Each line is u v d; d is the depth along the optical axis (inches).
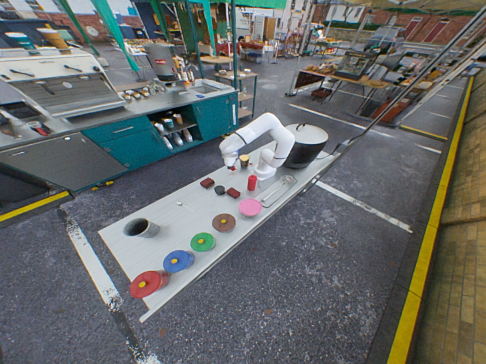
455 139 120.35
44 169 51.74
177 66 228.05
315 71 148.21
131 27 354.30
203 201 35.52
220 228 27.86
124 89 75.12
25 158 46.79
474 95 196.01
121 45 151.80
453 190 82.03
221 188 36.13
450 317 41.94
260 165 37.32
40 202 65.02
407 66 330.07
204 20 216.32
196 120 79.10
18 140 44.07
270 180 41.12
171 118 84.66
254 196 37.23
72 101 54.58
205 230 30.83
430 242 61.47
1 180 57.79
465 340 36.62
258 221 29.68
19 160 46.23
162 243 28.71
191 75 83.82
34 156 47.80
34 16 177.31
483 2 123.90
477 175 77.71
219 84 84.86
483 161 82.81
